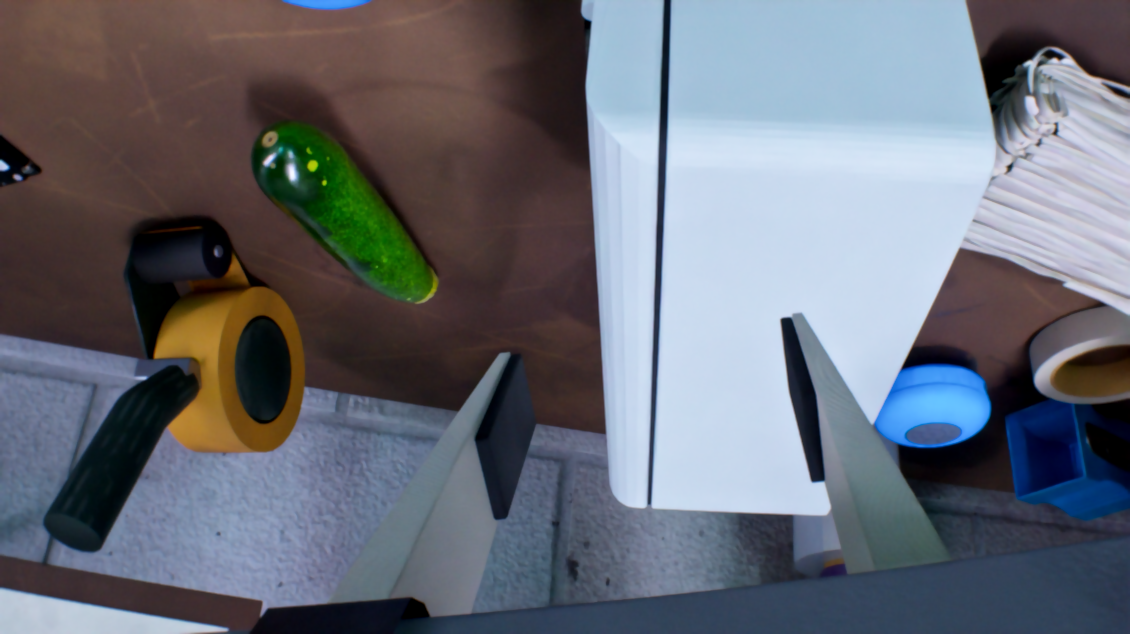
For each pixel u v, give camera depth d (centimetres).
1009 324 67.2
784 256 26.4
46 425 78.5
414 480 12.4
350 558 79.1
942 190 23.5
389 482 83.0
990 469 89.3
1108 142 43.0
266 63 50.2
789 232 25.5
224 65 50.5
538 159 55.7
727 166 23.4
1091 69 46.2
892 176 23.2
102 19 47.9
